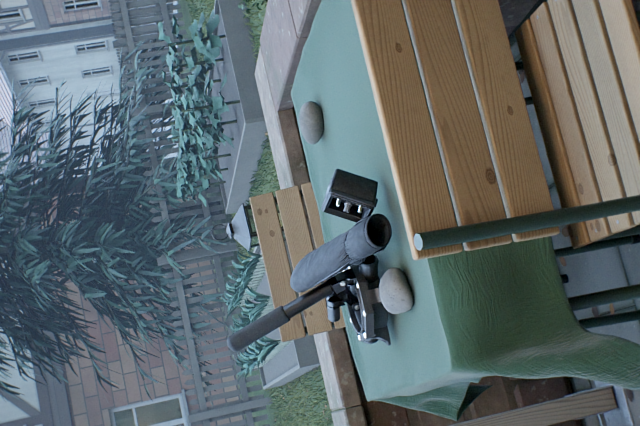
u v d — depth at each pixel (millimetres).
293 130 2964
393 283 1717
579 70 1573
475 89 1297
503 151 1279
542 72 1705
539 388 2915
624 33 1428
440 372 1614
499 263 1585
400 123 1231
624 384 1517
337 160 2141
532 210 1274
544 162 2828
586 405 2628
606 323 2365
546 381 2924
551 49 1650
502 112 1294
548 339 1577
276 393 10983
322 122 2197
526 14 2706
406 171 1217
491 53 1311
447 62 1280
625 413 2611
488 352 1547
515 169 1279
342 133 2043
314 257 1821
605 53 1487
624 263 2472
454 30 1296
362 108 1839
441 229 1200
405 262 1746
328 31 1984
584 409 2625
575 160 1640
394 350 1952
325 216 2369
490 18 1324
